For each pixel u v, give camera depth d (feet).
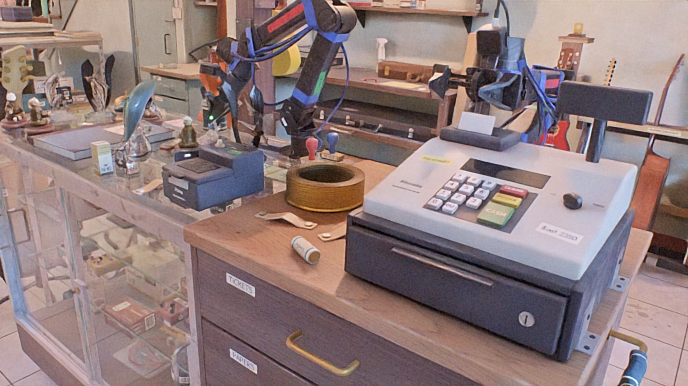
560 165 2.458
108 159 3.733
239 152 3.322
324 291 2.383
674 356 6.696
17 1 16.891
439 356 2.055
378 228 2.331
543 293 1.889
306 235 2.934
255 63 4.441
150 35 13.039
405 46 11.916
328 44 3.834
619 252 2.484
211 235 2.886
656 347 6.871
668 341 7.005
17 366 6.048
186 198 3.194
